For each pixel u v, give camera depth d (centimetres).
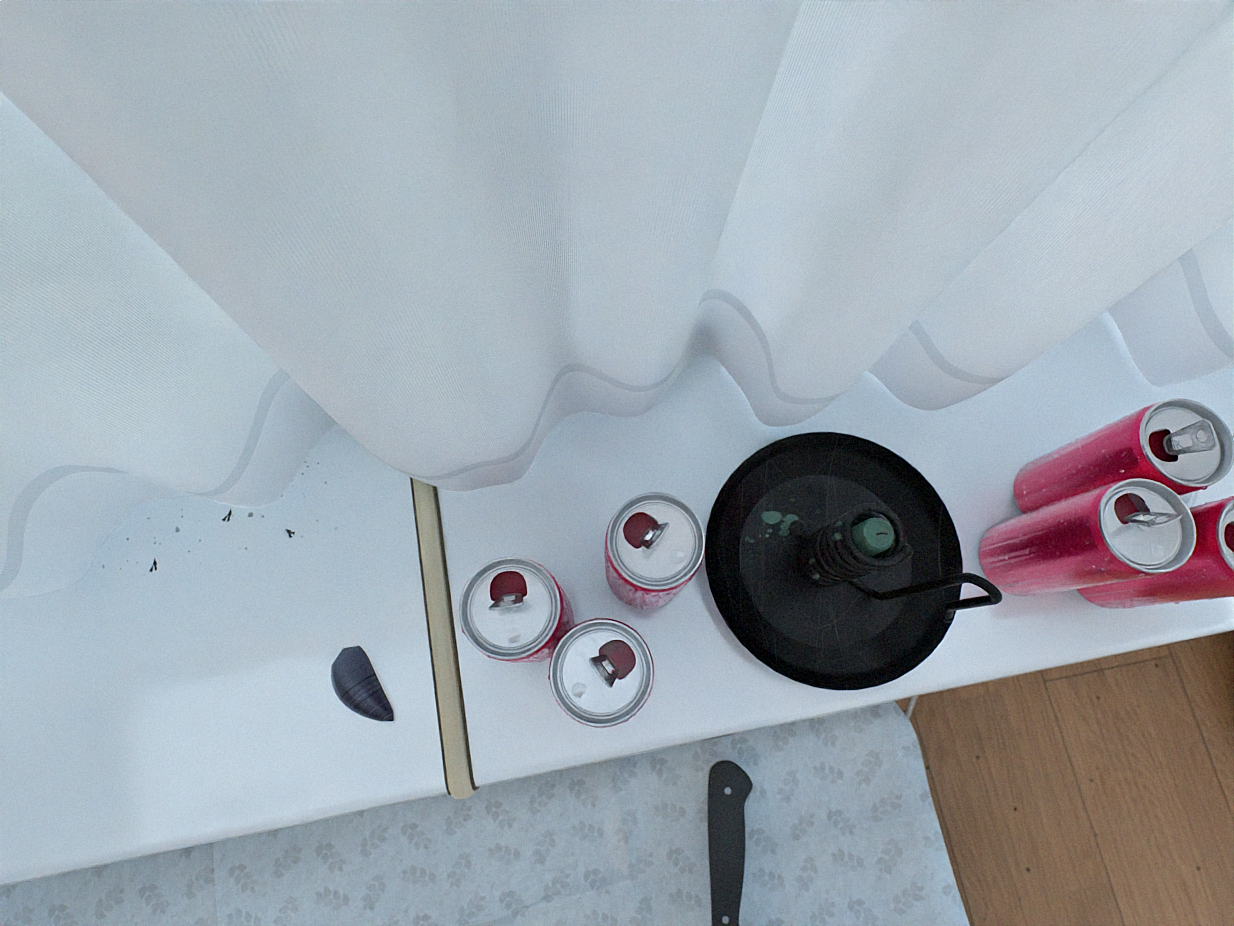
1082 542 38.9
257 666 47.0
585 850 54.7
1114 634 49.0
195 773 45.2
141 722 45.9
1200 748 96.1
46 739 45.5
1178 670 98.8
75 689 46.3
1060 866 91.9
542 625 35.8
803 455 50.5
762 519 50.2
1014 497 50.8
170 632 47.4
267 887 53.2
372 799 45.2
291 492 50.1
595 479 50.9
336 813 45.0
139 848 44.1
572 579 49.0
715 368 53.4
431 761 45.7
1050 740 95.9
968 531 50.6
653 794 55.3
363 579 48.7
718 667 47.7
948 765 94.8
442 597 48.1
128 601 47.9
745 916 53.8
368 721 46.3
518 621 35.8
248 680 46.8
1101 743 96.0
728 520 49.2
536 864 54.3
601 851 54.7
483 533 49.7
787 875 54.6
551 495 50.5
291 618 47.9
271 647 47.3
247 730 46.0
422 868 53.9
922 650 46.4
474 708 46.7
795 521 48.1
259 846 53.9
